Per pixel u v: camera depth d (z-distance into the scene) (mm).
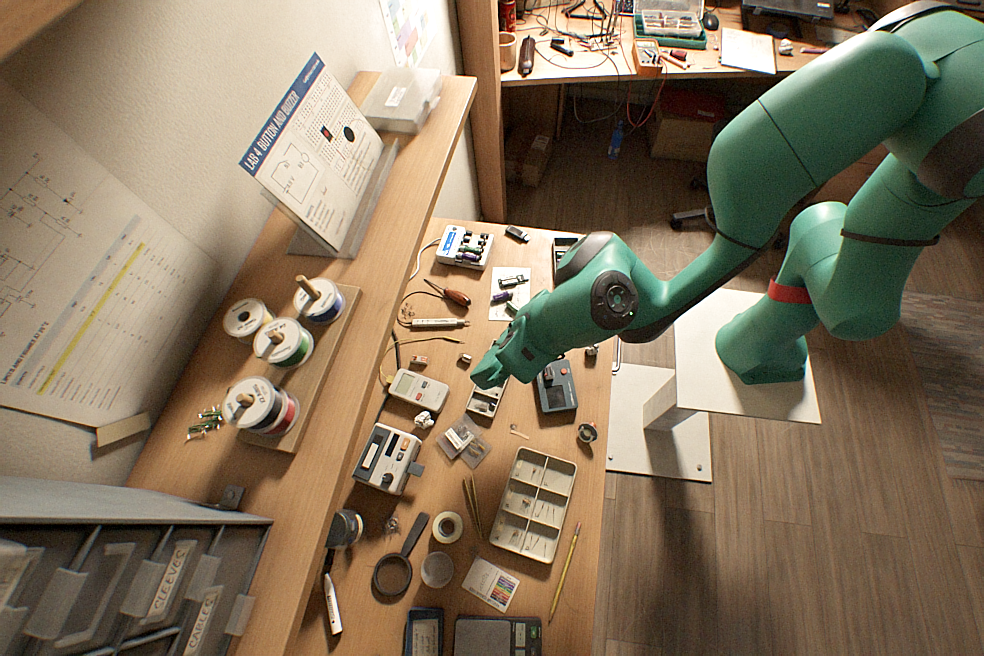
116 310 348
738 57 1429
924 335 1715
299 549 347
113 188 330
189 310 426
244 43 441
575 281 472
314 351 423
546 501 729
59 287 300
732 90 2298
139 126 343
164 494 358
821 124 321
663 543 1359
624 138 2319
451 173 1361
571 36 1504
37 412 294
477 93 1377
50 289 294
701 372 894
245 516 335
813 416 844
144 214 361
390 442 725
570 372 825
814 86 320
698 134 2072
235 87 441
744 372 868
